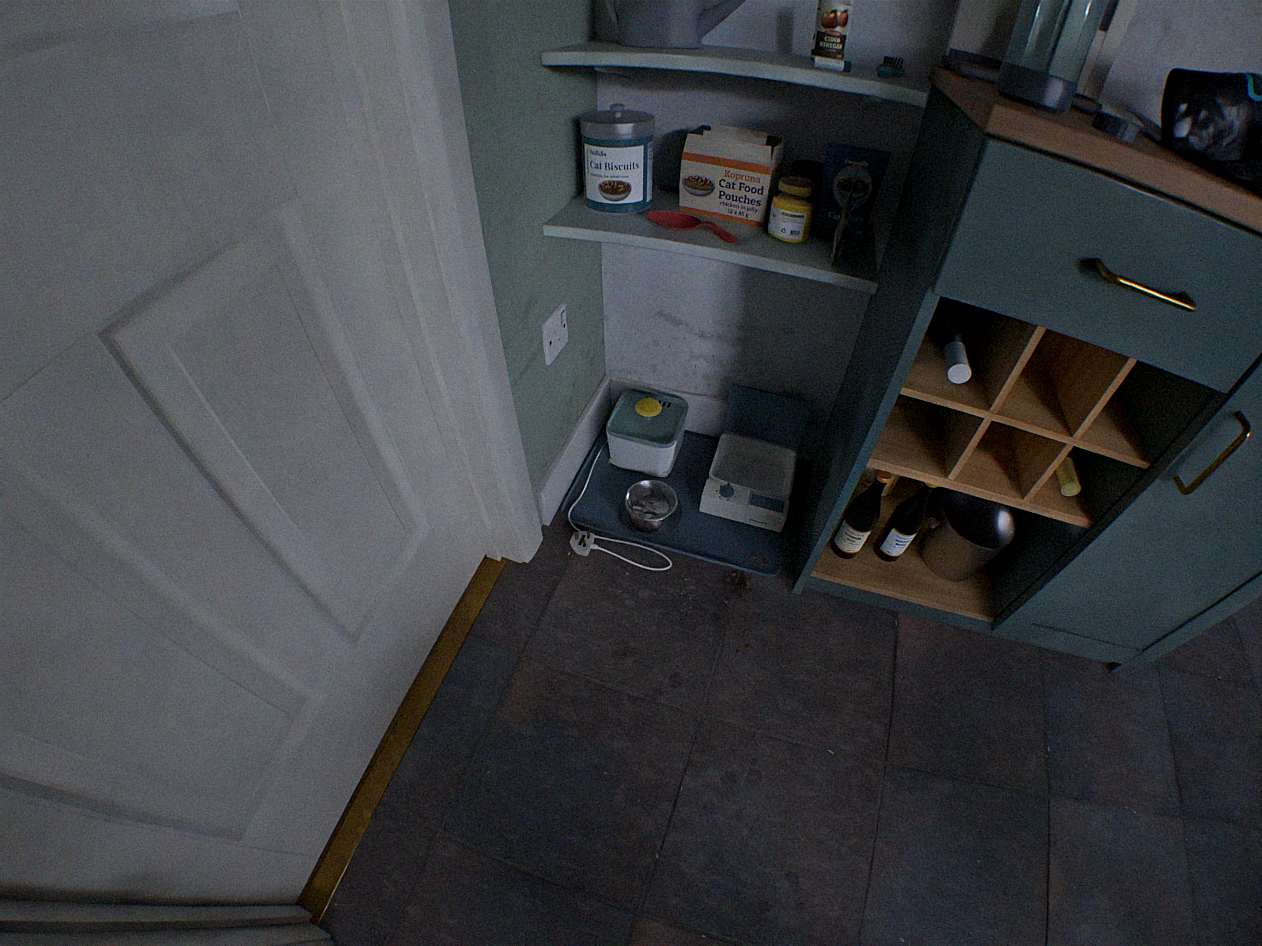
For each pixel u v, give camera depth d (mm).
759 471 1253
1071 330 468
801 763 828
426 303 634
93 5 210
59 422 280
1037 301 463
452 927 648
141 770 384
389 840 729
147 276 320
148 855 386
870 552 1002
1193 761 743
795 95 718
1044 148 359
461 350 680
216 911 463
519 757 836
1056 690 880
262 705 550
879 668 938
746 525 1158
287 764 601
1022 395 629
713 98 763
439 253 572
